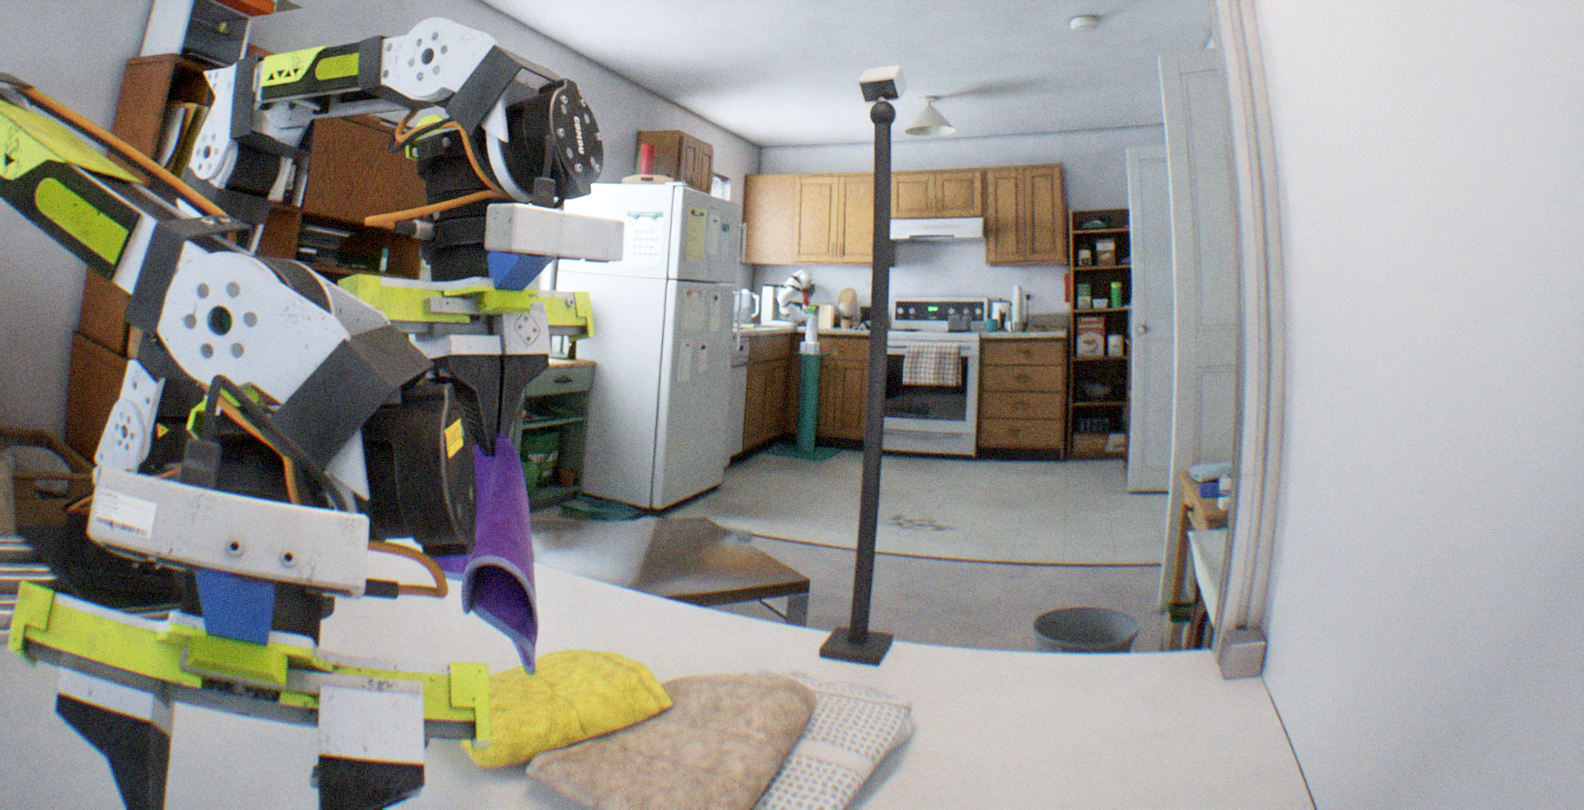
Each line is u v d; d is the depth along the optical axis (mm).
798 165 6751
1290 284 543
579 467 3641
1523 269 193
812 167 6686
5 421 1613
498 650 570
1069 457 4578
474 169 477
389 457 269
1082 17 3470
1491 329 213
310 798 293
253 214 595
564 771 351
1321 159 477
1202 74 2495
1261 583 468
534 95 524
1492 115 232
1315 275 479
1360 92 398
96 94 2103
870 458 672
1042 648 1472
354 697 200
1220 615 489
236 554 181
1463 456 211
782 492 3984
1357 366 373
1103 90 4655
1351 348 388
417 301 417
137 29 2261
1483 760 81
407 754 187
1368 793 150
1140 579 2256
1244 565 484
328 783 169
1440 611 180
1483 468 190
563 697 422
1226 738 328
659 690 429
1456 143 267
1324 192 468
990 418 4804
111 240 276
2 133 284
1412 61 319
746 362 4692
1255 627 452
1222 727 346
